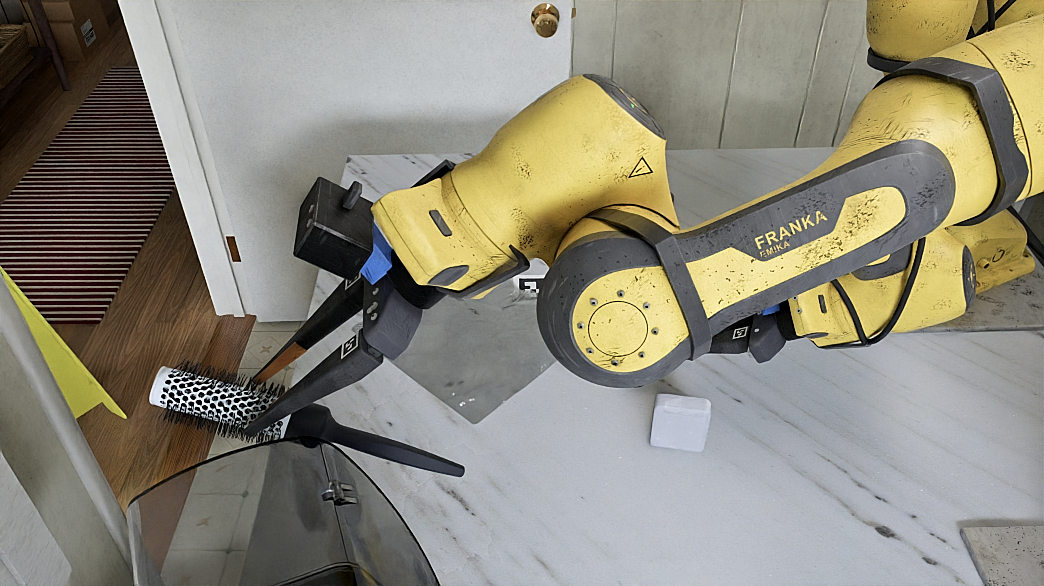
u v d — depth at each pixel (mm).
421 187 594
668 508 1049
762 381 1209
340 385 643
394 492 1069
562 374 1221
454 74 2054
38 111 3546
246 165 2197
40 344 1991
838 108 2260
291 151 2175
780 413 1164
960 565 988
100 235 2883
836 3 2079
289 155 2182
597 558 997
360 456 1112
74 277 2715
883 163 500
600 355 521
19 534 986
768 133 2309
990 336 1276
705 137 2317
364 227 615
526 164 575
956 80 519
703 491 1068
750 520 1035
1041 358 1240
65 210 2994
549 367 1232
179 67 2066
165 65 2051
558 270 528
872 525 1029
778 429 1143
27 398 1379
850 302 960
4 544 957
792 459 1105
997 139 515
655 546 1009
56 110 3551
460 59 2030
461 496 1064
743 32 2127
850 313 963
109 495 1634
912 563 990
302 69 2033
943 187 505
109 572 1648
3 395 1316
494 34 1993
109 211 2988
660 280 509
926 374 1218
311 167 2207
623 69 2191
